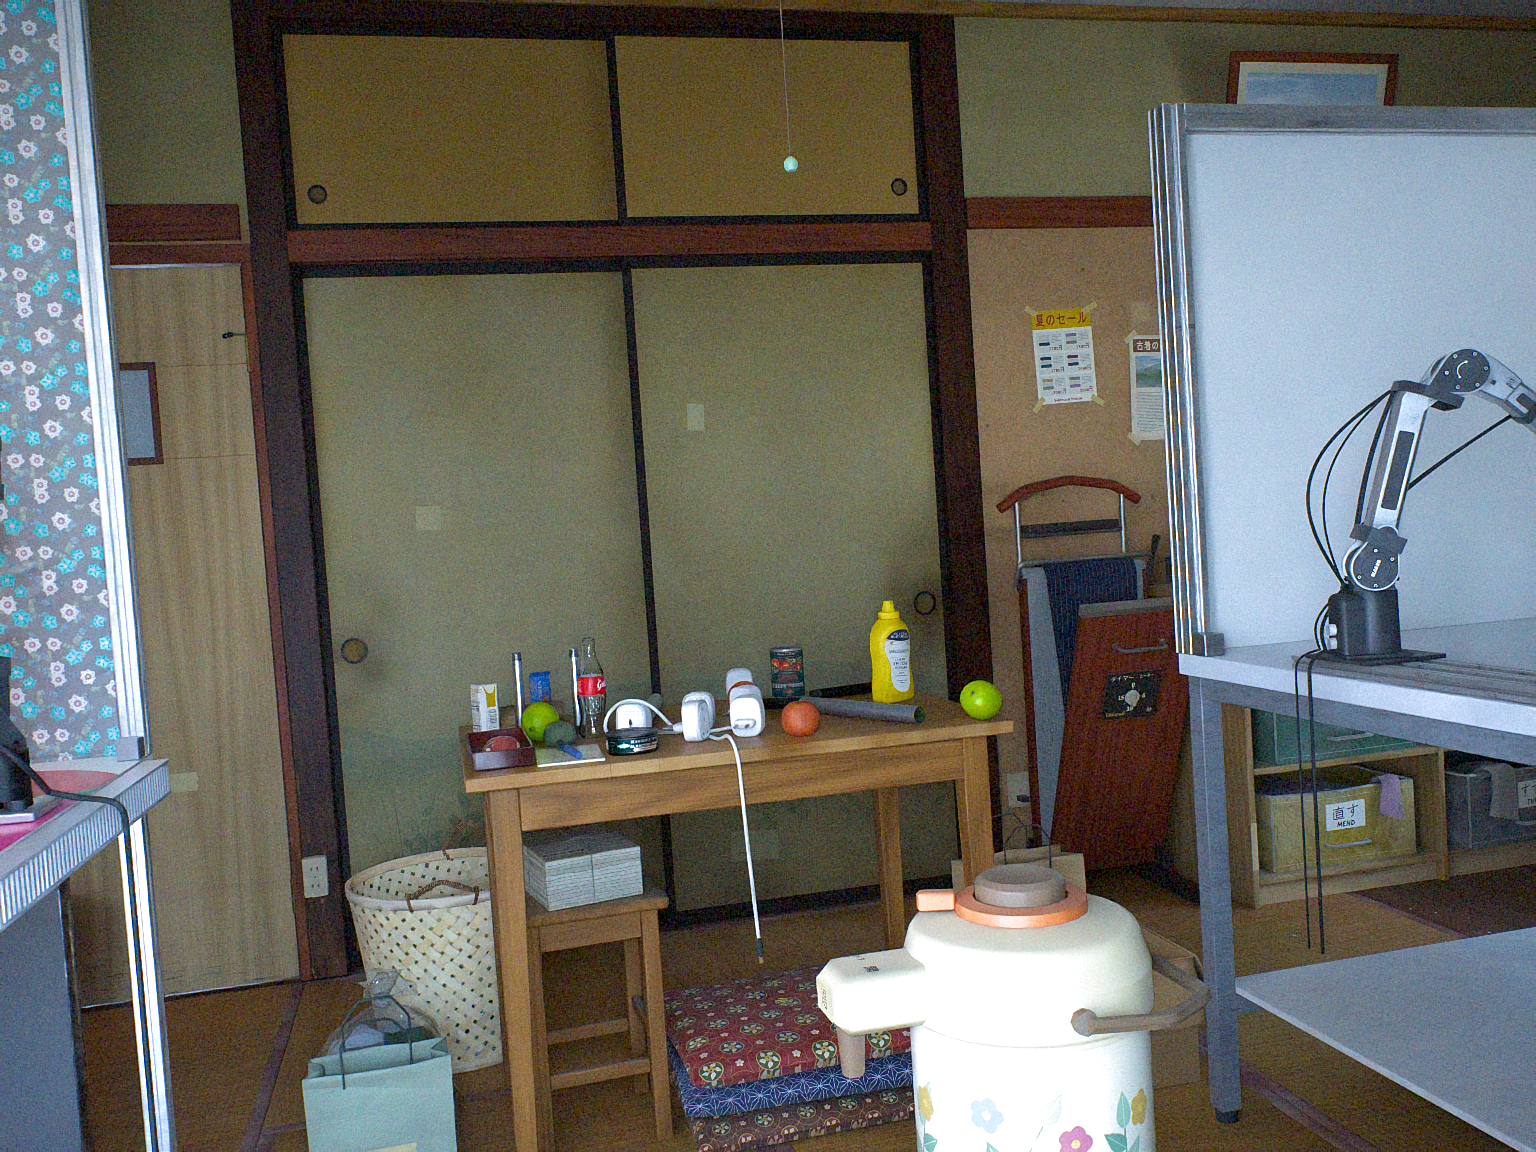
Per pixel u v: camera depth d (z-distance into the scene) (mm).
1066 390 3747
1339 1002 2137
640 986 2503
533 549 3452
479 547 3419
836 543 3611
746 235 3504
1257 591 2278
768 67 3528
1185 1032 2395
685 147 3481
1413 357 2341
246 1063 2792
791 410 3570
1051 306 3730
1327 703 1891
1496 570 2397
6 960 2033
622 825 3528
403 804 3392
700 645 3529
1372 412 2324
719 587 3537
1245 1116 2262
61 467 1711
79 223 1679
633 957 2498
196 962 3245
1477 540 2385
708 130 3495
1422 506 2355
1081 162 3739
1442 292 2352
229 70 3201
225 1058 2828
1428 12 3954
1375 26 3942
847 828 3642
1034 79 3698
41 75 1691
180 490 3206
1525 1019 2023
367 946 2681
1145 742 3440
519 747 2139
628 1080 2576
